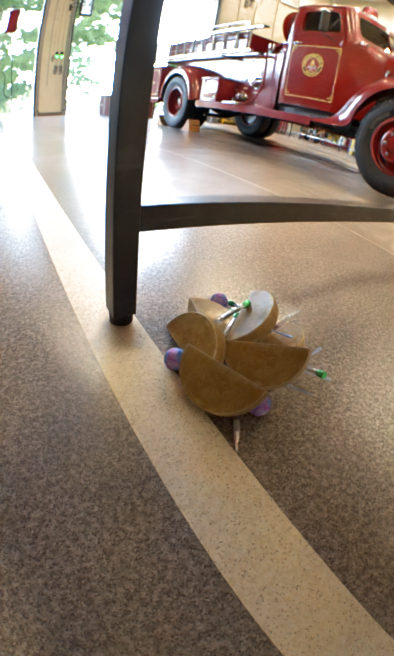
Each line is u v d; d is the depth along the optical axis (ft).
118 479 1.207
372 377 1.926
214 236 3.359
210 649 0.750
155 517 1.109
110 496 1.144
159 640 0.756
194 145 10.137
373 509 1.218
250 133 19.173
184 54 15.075
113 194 1.472
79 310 2.034
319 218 2.347
